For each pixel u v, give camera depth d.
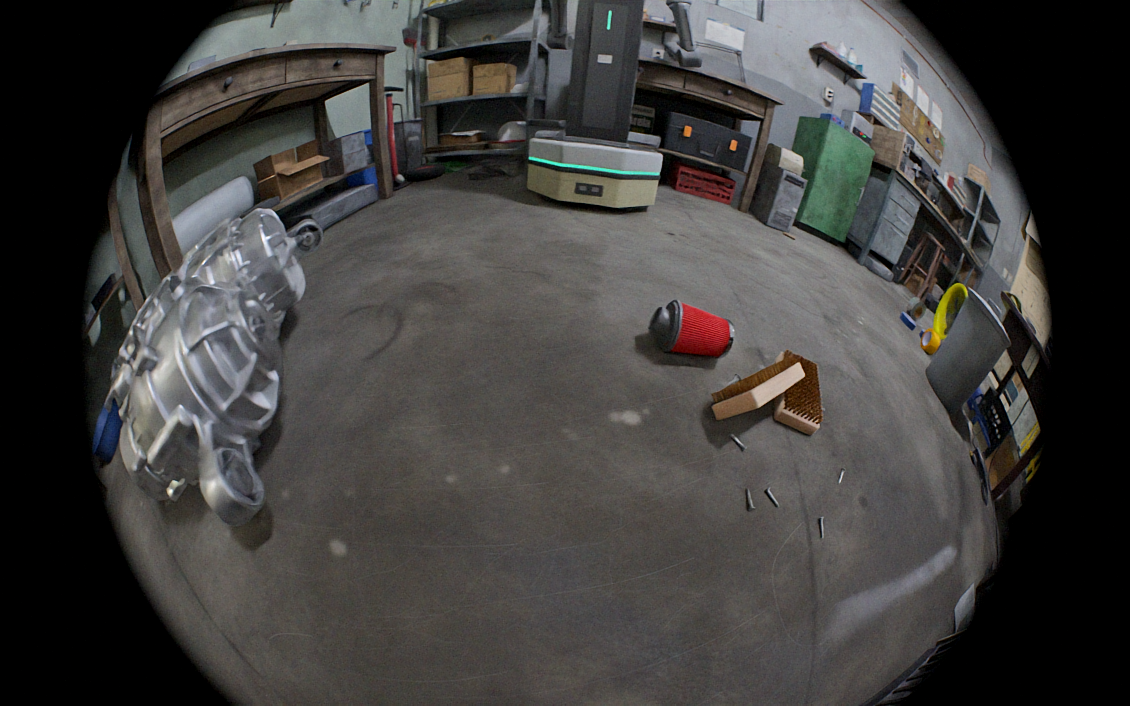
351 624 0.161
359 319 0.501
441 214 0.951
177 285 0.143
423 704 0.114
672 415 0.402
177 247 0.241
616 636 0.198
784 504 0.297
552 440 0.362
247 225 0.273
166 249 0.200
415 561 0.234
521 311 0.548
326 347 0.438
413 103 1.575
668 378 0.454
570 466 0.338
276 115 0.607
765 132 1.135
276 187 0.645
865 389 0.468
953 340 0.394
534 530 0.279
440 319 0.515
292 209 0.913
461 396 0.398
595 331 0.522
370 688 0.109
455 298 0.566
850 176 1.173
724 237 1.031
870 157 0.993
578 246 0.783
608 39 0.612
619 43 0.618
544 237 0.814
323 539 0.221
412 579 0.219
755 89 0.951
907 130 0.778
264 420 0.245
